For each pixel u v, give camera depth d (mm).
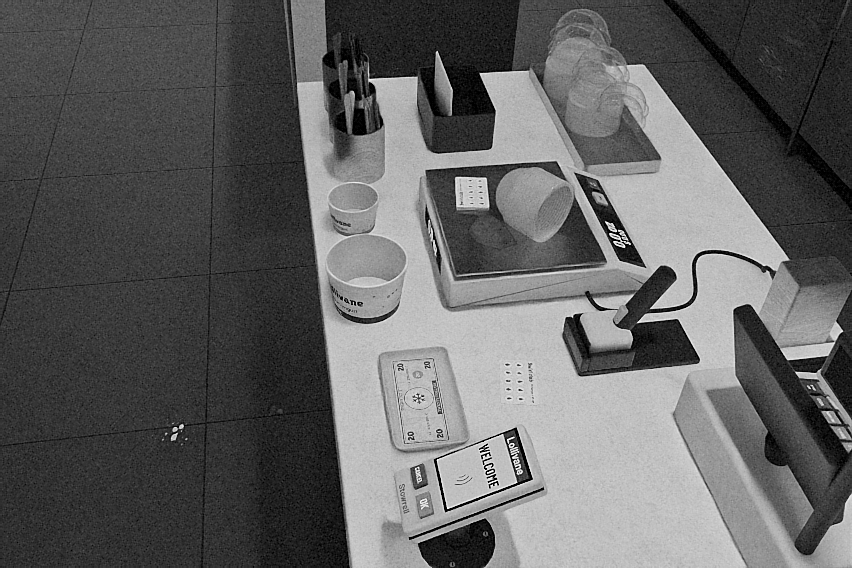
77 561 1929
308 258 2743
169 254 2734
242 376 2358
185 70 3636
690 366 1263
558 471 1115
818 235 2924
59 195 2948
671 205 1564
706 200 1579
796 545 932
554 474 1111
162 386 2322
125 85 3525
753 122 3473
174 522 2011
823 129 3056
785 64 3244
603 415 1188
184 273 2669
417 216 1513
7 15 3969
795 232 2932
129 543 1966
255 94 3506
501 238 1349
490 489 918
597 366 1228
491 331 1304
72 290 2594
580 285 1339
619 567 1014
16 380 2320
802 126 3179
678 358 1258
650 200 1573
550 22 4109
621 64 3811
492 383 1225
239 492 2079
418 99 1766
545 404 1199
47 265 2675
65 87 3497
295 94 2994
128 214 2882
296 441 2199
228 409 2270
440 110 1718
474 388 1217
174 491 2075
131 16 4005
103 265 2684
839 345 815
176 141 3225
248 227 2851
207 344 2445
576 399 1208
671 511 1075
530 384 1225
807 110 3140
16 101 3402
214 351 2425
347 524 1050
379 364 1245
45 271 2654
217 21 3996
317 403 2296
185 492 2074
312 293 2620
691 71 3784
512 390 1215
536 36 3991
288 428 2229
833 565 921
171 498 2060
